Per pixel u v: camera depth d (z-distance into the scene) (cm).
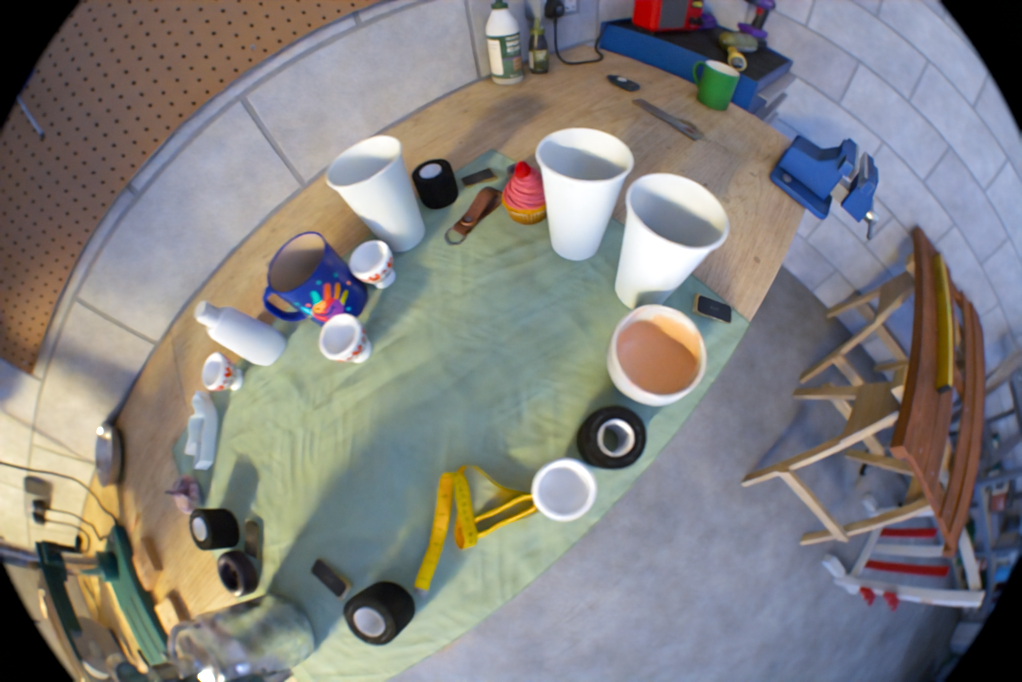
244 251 46.3
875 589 47.5
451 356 34.9
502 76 54.5
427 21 40.1
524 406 32.3
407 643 23.8
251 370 36.9
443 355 35.0
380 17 34.4
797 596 77.0
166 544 27.6
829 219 94.6
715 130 47.2
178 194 31.4
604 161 30.0
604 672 79.7
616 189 26.9
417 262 40.0
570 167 32.1
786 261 130.3
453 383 33.8
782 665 62.8
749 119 49.1
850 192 32.3
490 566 26.7
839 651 53.8
